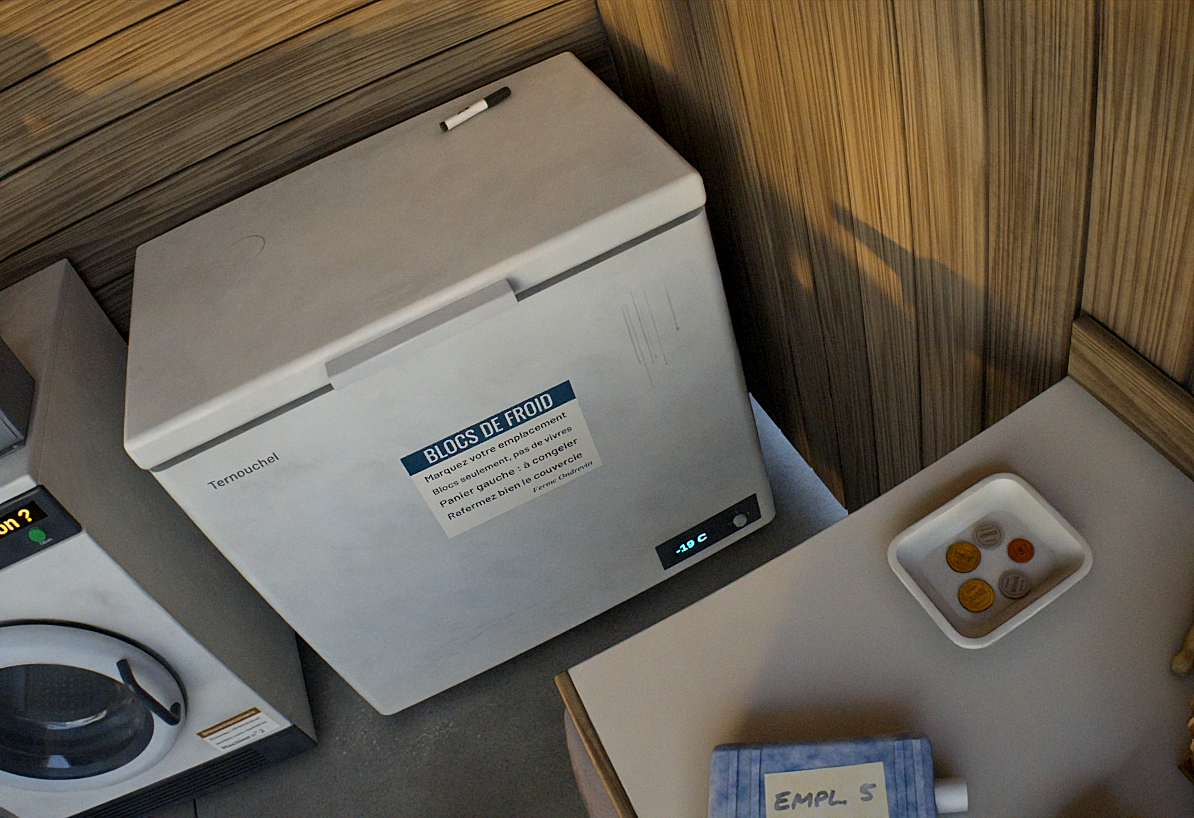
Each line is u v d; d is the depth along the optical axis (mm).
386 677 1484
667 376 1414
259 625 1579
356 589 1352
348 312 1179
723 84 1331
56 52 1353
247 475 1166
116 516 1228
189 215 1593
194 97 1500
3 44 1304
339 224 1360
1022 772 533
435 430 1269
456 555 1407
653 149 1327
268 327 1192
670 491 1552
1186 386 678
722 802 539
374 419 1214
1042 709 564
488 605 1499
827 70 1017
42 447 1099
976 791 532
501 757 1480
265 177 1628
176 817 1449
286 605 1306
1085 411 754
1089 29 613
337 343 1137
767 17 1098
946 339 1025
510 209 1286
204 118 1525
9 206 1423
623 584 1627
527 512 1427
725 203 1566
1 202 1413
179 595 1309
